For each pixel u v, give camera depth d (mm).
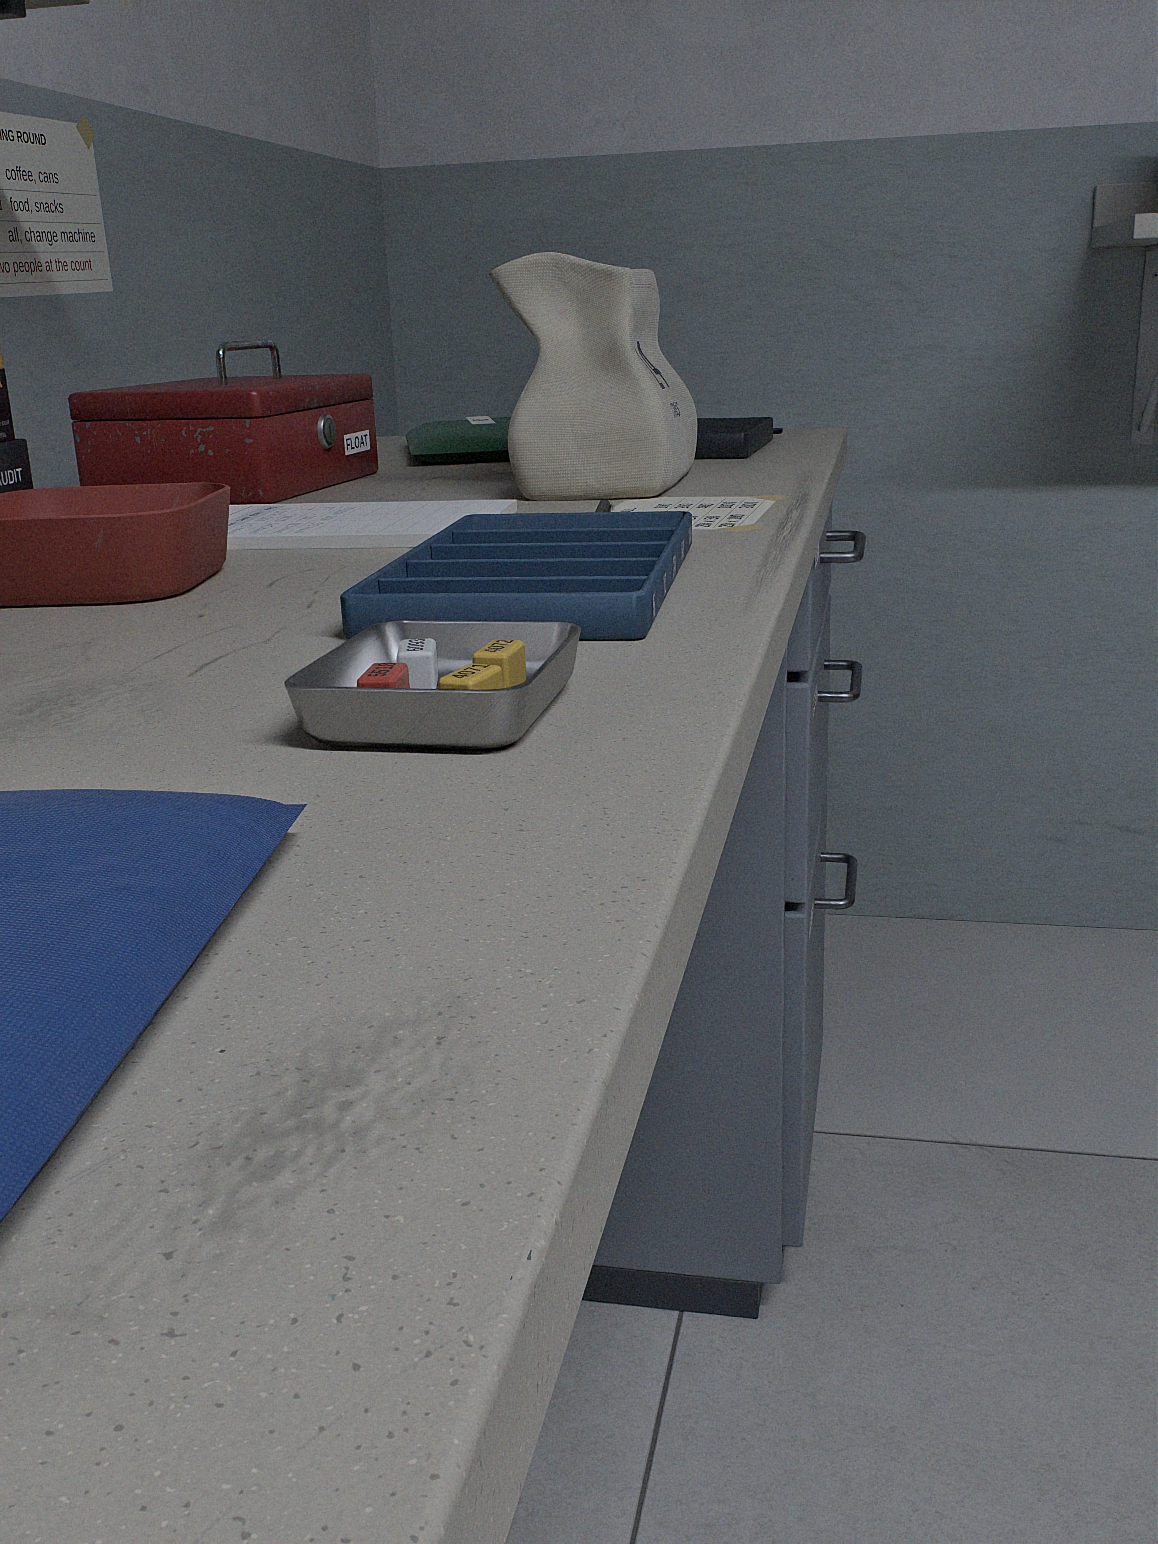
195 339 1490
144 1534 166
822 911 1558
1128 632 1983
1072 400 1908
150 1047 277
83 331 1284
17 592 707
